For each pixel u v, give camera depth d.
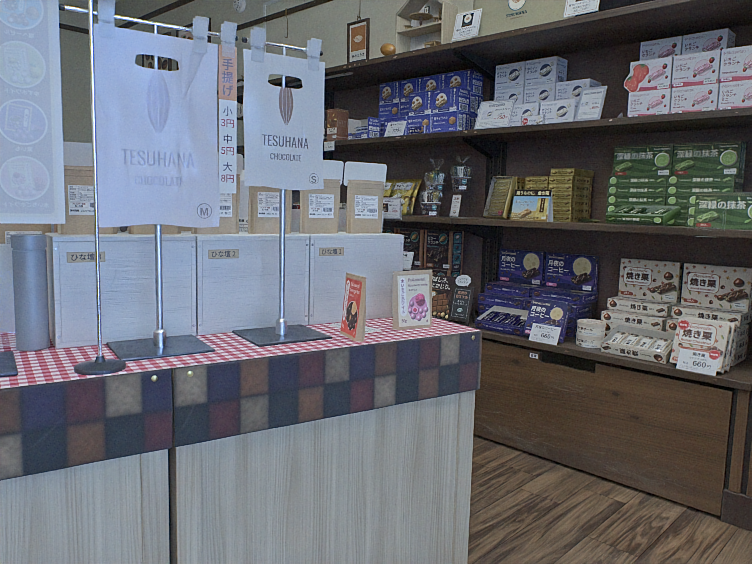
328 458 1.117
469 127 2.768
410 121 2.886
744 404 1.845
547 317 2.307
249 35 4.170
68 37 5.549
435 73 3.004
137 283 1.084
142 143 0.985
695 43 2.117
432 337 1.202
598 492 2.084
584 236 2.577
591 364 2.550
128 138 0.973
